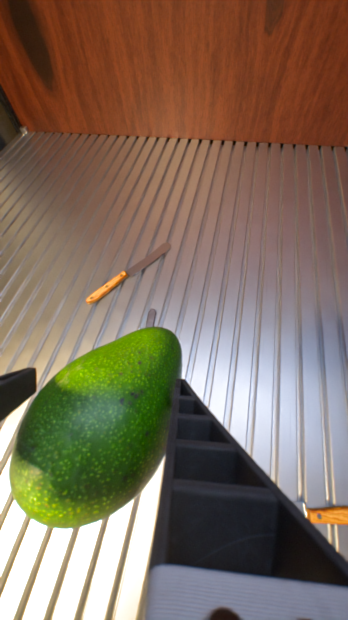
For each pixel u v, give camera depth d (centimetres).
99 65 66.3
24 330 46.7
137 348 10.7
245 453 5.5
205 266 51.3
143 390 9.3
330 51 54.4
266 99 64.2
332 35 52.4
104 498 7.8
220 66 60.8
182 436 7.0
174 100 69.1
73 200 65.5
